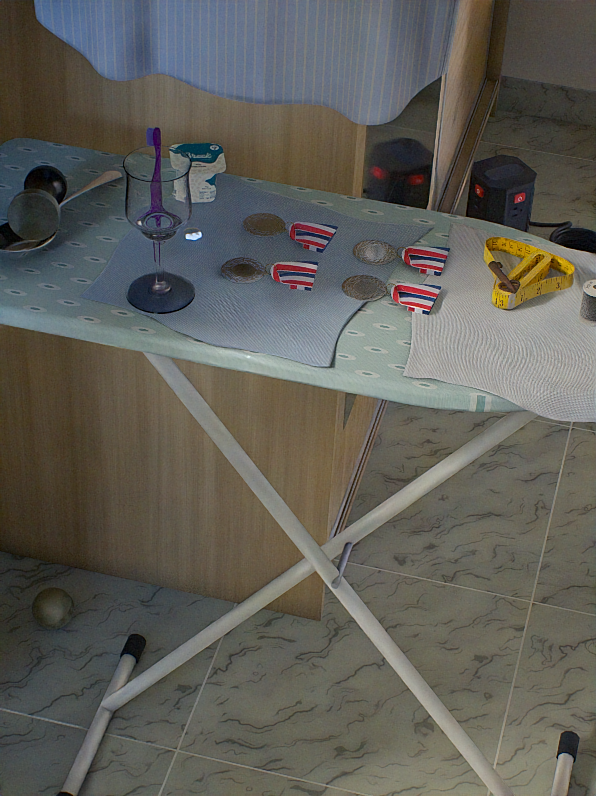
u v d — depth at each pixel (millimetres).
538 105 4049
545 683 2788
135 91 2352
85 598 2881
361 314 2016
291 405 2609
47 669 2764
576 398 1924
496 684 2782
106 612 2860
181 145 2165
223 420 2659
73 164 2221
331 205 2179
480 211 3498
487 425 3248
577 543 3027
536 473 3156
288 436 2646
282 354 1954
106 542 2877
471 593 2928
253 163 2374
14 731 2670
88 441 2753
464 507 3082
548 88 4018
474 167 3490
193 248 2097
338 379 1938
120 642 2813
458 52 3454
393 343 1979
